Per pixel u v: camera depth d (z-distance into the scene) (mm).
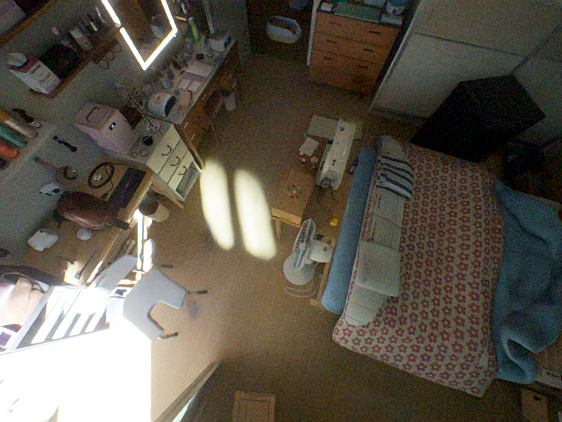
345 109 2834
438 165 1852
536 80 1961
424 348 1386
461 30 1803
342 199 1563
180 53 2091
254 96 2907
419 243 1608
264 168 2502
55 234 1391
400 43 2051
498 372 1368
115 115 1426
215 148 2599
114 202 1517
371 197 1668
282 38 3232
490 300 1426
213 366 1709
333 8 2140
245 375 1785
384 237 1554
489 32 1756
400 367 1430
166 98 1763
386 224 1588
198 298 1996
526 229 1655
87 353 1717
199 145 2613
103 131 1381
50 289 1241
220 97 2313
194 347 1854
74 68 1241
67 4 1223
